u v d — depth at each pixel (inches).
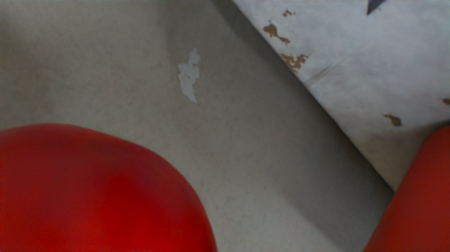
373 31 5.35
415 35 5.08
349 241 10.99
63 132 2.88
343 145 10.94
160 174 2.83
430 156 5.77
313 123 10.16
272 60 9.29
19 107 5.90
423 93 5.90
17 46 5.91
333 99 7.12
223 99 8.33
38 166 2.46
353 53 5.89
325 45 6.03
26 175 2.38
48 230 2.18
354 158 11.25
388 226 5.40
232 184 8.42
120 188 2.48
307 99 10.04
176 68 7.63
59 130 2.90
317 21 5.68
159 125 7.36
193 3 7.92
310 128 10.08
